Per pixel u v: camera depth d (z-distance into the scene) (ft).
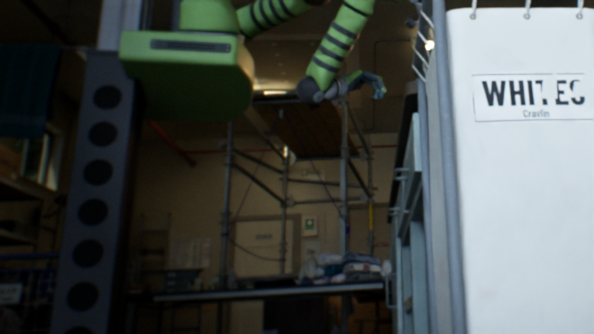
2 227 21.391
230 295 18.057
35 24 22.165
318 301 22.120
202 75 6.003
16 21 21.885
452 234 3.249
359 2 6.098
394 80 29.154
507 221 3.336
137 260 19.597
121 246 5.677
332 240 34.412
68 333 5.199
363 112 33.023
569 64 3.692
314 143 28.511
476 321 3.180
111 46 6.074
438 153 4.105
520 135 3.502
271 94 22.782
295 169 35.416
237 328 32.487
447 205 3.299
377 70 27.933
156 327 32.053
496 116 3.525
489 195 3.376
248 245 33.815
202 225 33.888
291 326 21.761
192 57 5.726
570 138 3.542
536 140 3.502
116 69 5.971
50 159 27.711
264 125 33.968
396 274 8.873
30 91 10.079
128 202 5.955
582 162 3.506
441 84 3.499
